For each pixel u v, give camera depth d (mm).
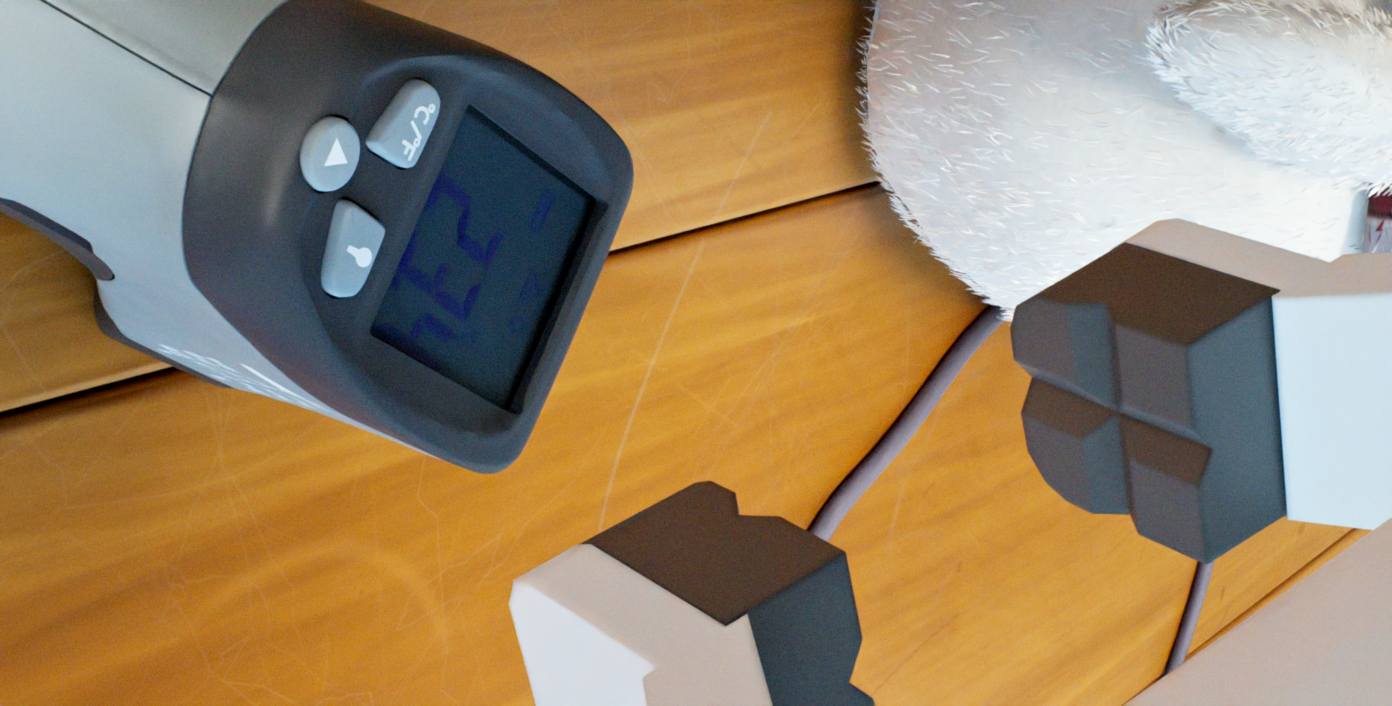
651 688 121
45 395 288
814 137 432
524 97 242
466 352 247
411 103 226
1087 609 618
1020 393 544
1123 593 639
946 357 501
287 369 235
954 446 520
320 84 218
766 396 442
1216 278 152
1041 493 570
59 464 293
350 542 346
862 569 496
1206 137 370
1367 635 99
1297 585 106
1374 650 98
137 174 214
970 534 540
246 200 216
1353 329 147
